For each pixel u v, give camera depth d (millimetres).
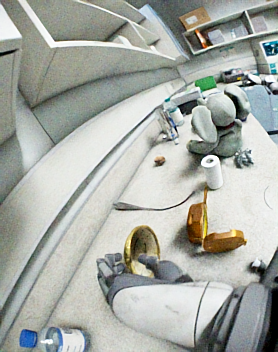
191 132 614
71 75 273
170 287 73
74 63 220
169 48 791
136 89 698
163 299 64
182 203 331
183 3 716
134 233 207
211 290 59
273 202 178
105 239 376
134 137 641
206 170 280
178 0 695
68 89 356
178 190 376
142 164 625
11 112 150
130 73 667
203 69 1491
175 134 623
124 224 387
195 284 70
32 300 178
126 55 352
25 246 208
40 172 272
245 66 1085
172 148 589
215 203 275
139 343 109
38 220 252
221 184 295
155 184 457
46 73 178
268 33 497
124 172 552
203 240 183
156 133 792
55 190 303
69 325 164
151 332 55
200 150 377
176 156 520
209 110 270
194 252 220
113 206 484
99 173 468
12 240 184
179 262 220
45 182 282
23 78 180
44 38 100
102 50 234
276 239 132
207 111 268
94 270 296
